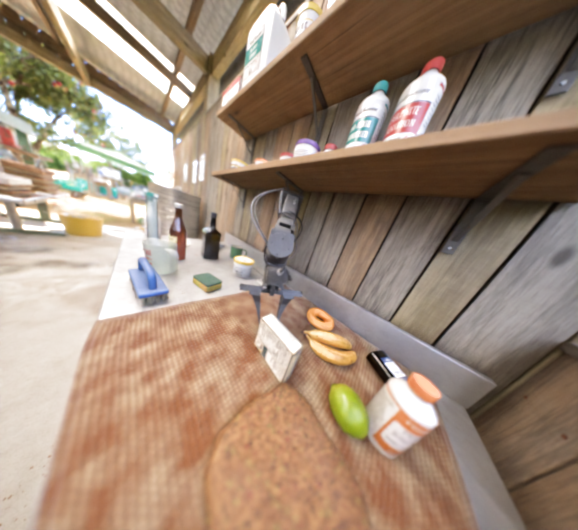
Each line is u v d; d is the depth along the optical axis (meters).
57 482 0.119
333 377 0.292
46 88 2.474
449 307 0.345
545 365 0.259
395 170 0.298
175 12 1.256
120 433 0.153
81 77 2.152
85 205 4.044
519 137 0.166
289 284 0.692
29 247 1.574
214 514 0.117
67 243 1.882
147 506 0.121
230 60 1.221
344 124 0.505
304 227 0.651
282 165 0.447
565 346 0.242
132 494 0.124
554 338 0.253
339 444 0.195
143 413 0.171
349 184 0.430
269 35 0.497
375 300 0.460
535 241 0.263
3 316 0.873
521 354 0.277
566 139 0.153
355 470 0.176
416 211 0.382
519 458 0.228
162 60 1.754
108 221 3.306
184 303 0.373
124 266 0.455
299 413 0.200
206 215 1.638
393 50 0.339
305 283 0.622
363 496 0.148
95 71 2.237
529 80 0.260
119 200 6.890
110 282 0.368
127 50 1.782
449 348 0.347
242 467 0.143
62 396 0.643
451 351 0.345
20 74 2.229
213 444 0.164
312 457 0.163
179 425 0.170
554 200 0.242
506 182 0.232
